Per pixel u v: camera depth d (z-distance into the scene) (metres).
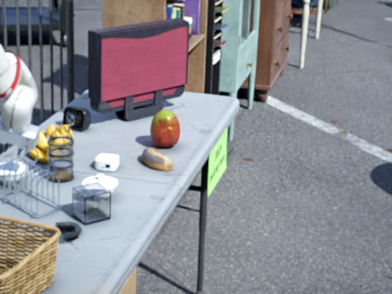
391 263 3.700
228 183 4.424
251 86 5.552
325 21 8.327
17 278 1.798
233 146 4.940
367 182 4.532
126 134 2.923
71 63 4.329
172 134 2.765
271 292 3.416
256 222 4.005
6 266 2.018
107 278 2.005
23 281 1.830
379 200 4.319
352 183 4.508
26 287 1.851
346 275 3.578
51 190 2.459
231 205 4.170
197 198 4.229
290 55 7.006
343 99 5.918
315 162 4.765
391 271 3.633
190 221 3.982
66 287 1.961
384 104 5.854
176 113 3.160
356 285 3.505
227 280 3.487
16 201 2.381
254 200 4.239
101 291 1.950
